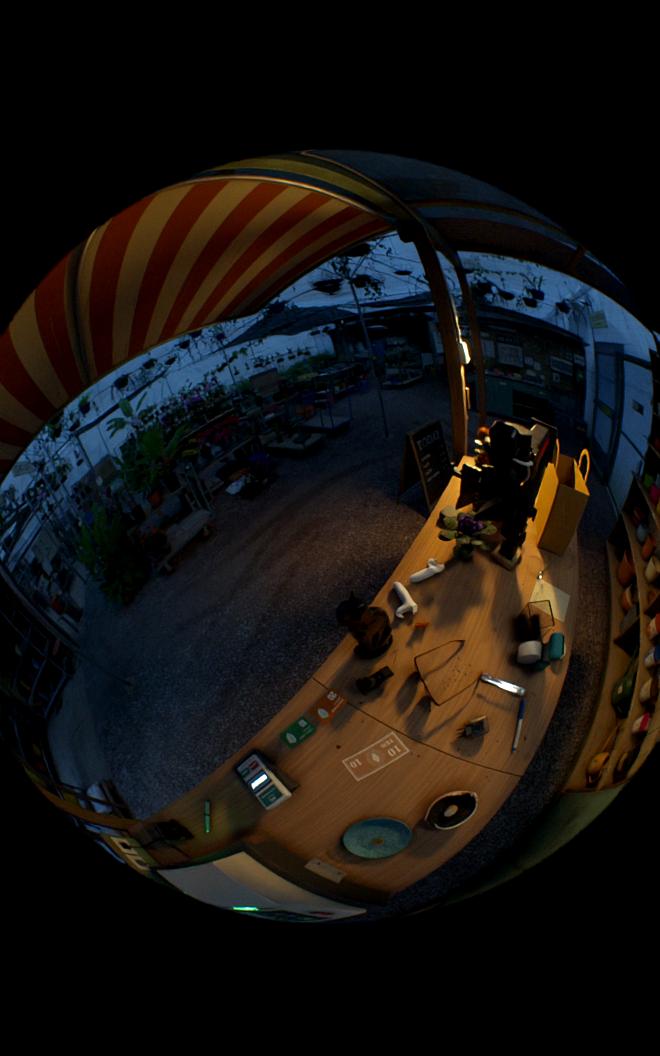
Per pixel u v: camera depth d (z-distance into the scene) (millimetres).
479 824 127
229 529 2816
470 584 627
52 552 3453
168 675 1533
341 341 8781
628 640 483
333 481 2990
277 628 1734
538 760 487
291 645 1607
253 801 294
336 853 155
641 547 585
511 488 272
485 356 3162
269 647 1628
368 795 293
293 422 4473
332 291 1755
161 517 3755
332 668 565
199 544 2761
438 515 856
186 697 1371
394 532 2148
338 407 5573
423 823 192
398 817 225
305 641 1612
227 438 3424
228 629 1804
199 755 999
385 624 515
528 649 378
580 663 780
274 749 418
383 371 2810
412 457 2022
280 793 278
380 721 436
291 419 4473
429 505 2048
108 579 2328
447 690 444
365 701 482
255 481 3221
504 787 187
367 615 446
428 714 416
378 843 167
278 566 2190
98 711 1146
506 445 277
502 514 309
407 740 382
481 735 327
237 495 3392
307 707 497
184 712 1268
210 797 287
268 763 365
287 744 426
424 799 249
